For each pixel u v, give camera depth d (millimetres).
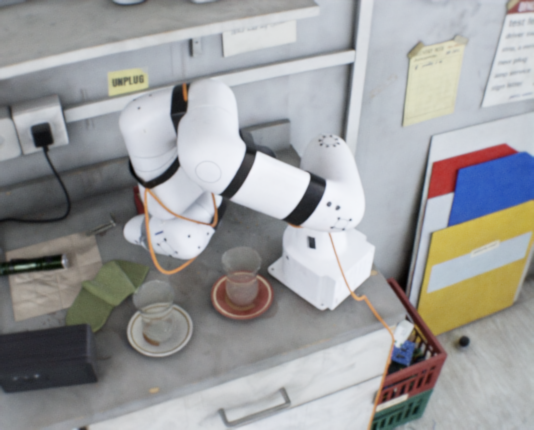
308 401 1152
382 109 1430
